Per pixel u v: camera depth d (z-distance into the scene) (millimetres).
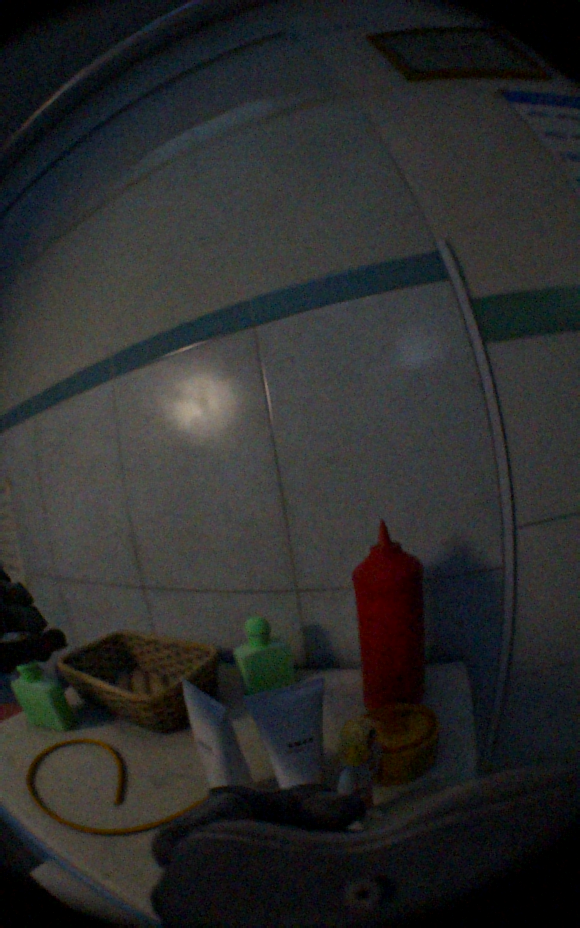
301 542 509
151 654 517
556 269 352
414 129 416
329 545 493
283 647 446
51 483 739
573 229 327
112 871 117
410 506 449
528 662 371
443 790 182
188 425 581
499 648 388
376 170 451
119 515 648
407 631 329
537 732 343
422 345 438
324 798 78
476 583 410
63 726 325
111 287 672
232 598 555
